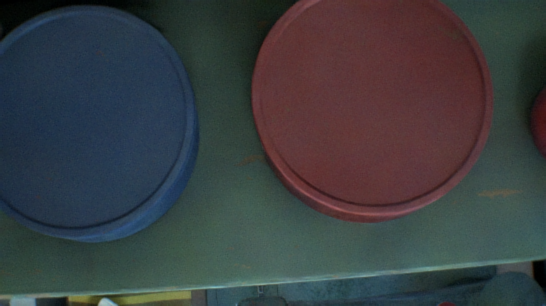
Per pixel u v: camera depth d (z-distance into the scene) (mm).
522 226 611
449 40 569
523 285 951
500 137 622
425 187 552
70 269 606
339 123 559
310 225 611
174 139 563
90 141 563
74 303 1194
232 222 612
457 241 609
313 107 561
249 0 641
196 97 628
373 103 561
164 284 604
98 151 561
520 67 631
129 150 561
